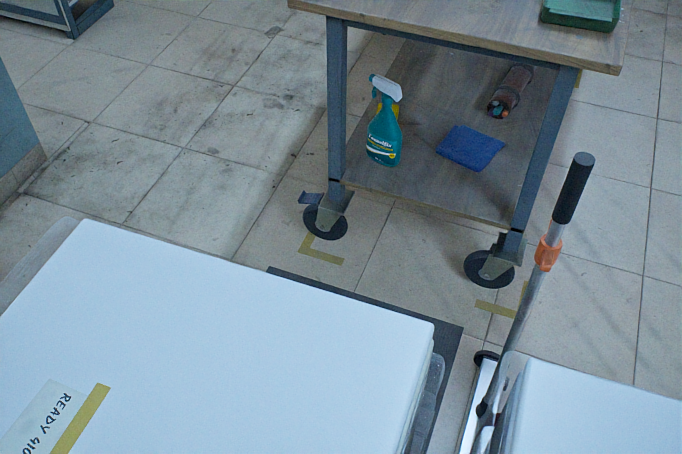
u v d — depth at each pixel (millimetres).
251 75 2629
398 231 2069
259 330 835
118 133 2389
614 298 1896
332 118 1645
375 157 1833
